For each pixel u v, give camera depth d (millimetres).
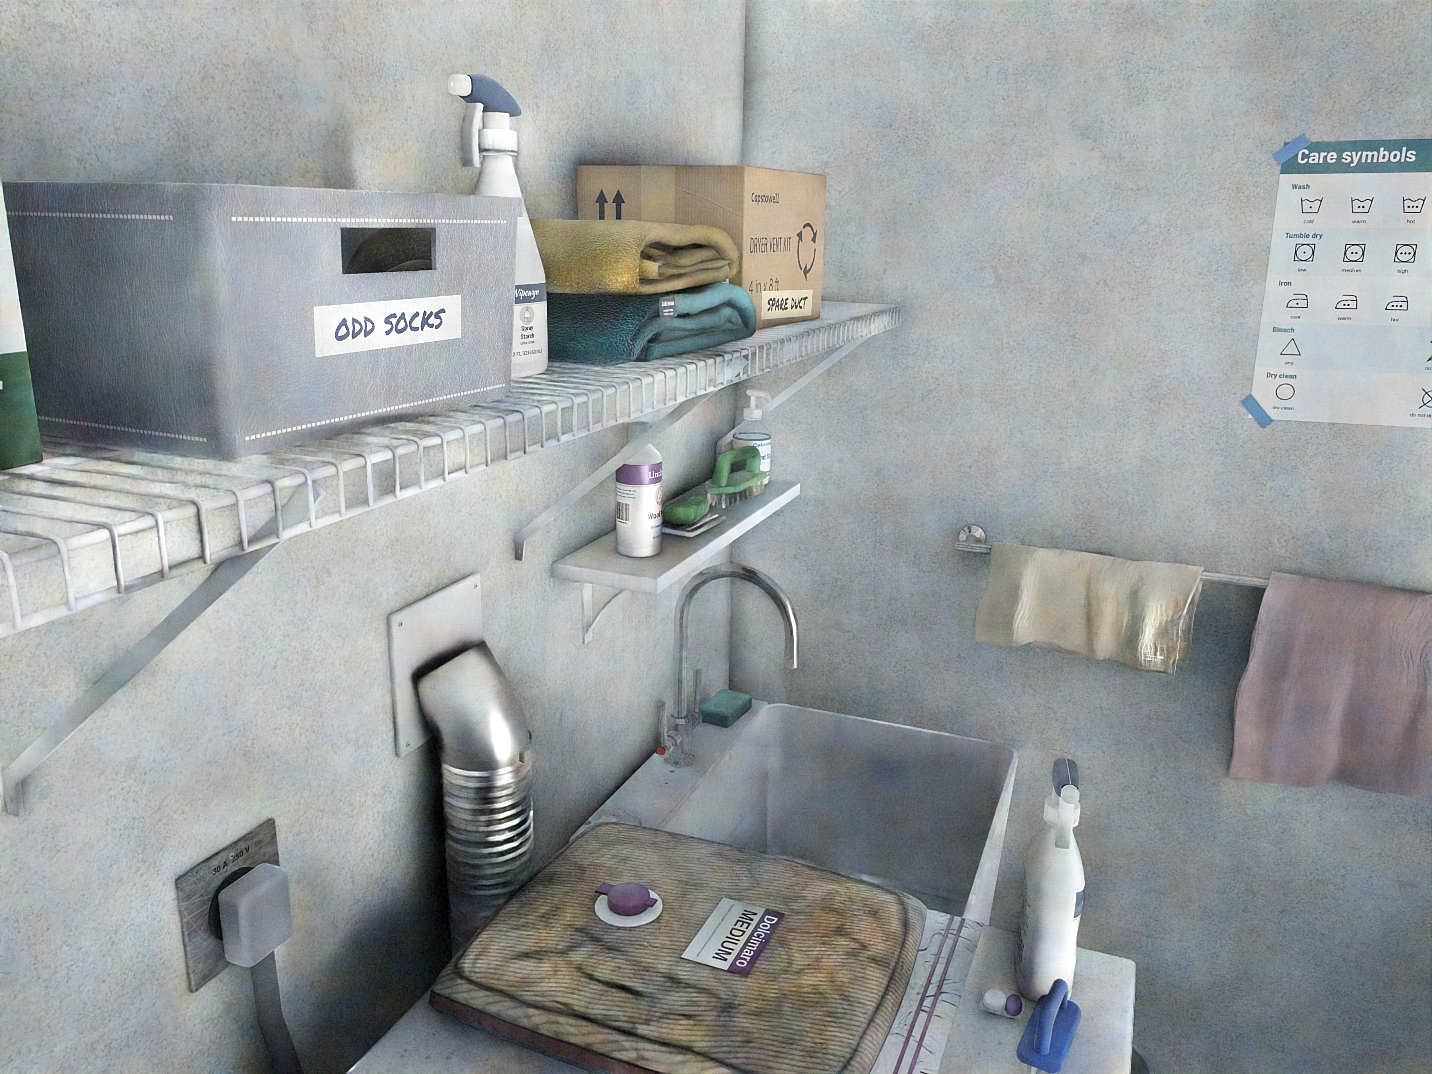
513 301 847
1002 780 1964
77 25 790
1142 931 2083
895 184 1908
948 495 2010
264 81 954
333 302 678
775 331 1451
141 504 889
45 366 668
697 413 1947
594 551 1581
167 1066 987
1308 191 1687
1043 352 1888
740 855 1283
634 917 1158
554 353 1070
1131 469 1883
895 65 1860
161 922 961
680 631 1800
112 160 828
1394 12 1594
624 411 1678
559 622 1567
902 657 2122
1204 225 1751
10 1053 839
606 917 1159
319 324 669
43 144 777
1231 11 1666
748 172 1349
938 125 1858
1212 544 1866
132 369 637
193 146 894
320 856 1147
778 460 2114
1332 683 1764
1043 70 1780
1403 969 1926
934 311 1937
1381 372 1711
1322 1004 1993
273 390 647
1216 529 1857
